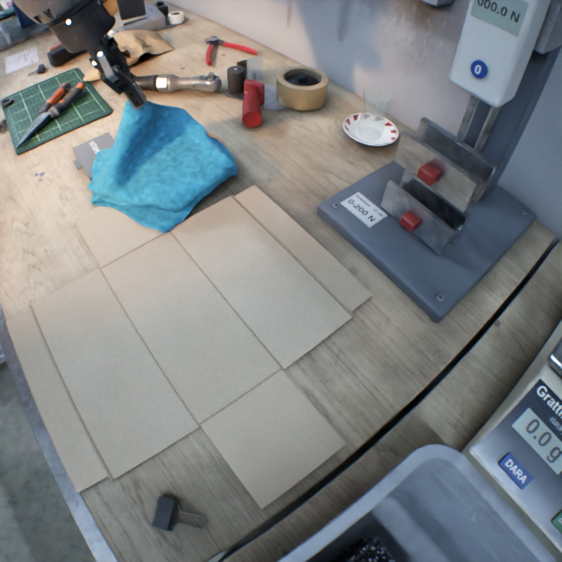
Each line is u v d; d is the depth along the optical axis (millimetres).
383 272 526
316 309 496
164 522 341
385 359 455
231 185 643
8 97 886
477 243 529
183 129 640
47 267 557
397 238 540
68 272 550
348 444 397
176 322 495
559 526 275
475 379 429
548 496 294
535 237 557
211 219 594
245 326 489
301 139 712
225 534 346
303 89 726
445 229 483
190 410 427
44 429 413
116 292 525
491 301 492
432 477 284
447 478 267
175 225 596
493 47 330
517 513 311
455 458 257
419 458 260
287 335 478
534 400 336
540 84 416
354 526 341
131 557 331
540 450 315
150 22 1042
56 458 393
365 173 652
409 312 491
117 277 540
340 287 511
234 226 584
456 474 256
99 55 452
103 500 367
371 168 660
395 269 509
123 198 579
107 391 439
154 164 595
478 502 242
